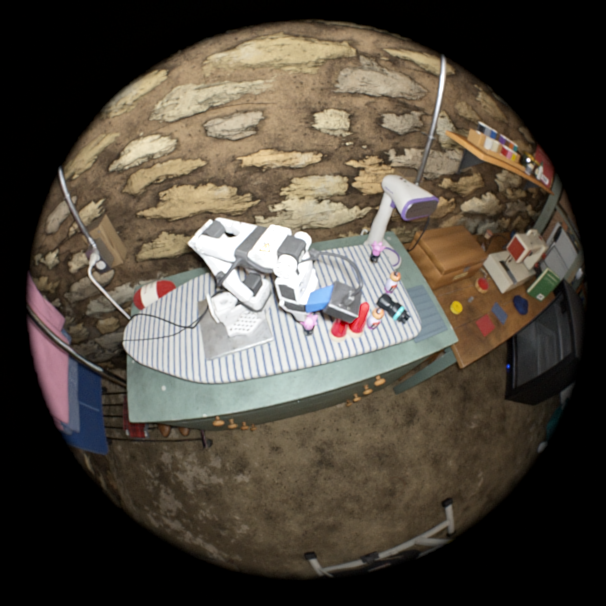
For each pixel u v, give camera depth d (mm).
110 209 481
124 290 738
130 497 746
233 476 1018
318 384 539
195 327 503
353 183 691
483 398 1232
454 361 739
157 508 771
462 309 759
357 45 279
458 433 1123
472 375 1335
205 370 450
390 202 602
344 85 395
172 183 510
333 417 1236
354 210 788
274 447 1134
